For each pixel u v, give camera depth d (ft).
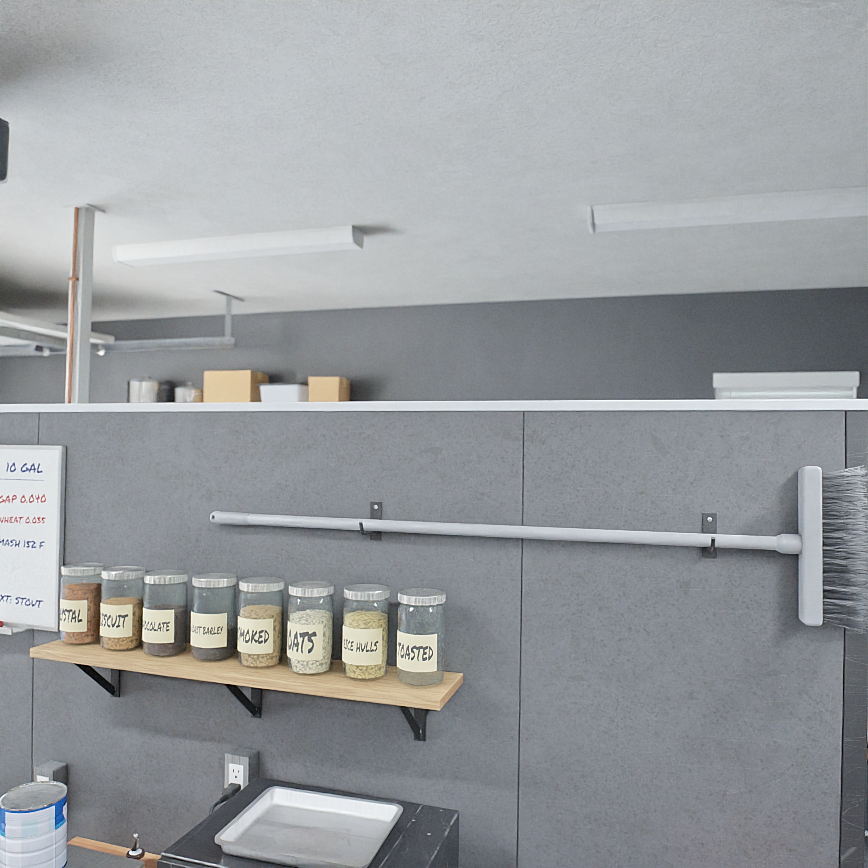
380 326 15.442
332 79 6.022
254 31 5.325
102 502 5.636
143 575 5.202
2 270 12.633
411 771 4.842
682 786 4.347
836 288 12.925
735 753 4.267
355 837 4.122
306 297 14.644
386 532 4.948
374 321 15.486
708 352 13.527
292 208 9.278
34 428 5.856
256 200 8.993
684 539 4.229
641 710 4.431
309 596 4.615
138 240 10.762
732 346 13.408
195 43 5.487
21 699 5.814
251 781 4.825
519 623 4.666
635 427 4.498
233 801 4.531
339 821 4.301
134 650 5.128
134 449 5.564
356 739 4.963
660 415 4.457
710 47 5.425
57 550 5.685
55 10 5.051
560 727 4.569
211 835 4.112
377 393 15.413
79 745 5.633
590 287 13.377
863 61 5.536
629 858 4.420
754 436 4.297
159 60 5.732
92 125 6.906
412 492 4.903
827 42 5.298
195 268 12.405
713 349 13.503
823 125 6.648
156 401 16.150
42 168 7.982
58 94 6.287
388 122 6.809
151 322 17.131
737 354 13.379
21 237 10.632
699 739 4.329
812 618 3.937
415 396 15.166
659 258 11.326
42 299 15.100
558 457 4.629
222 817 4.323
